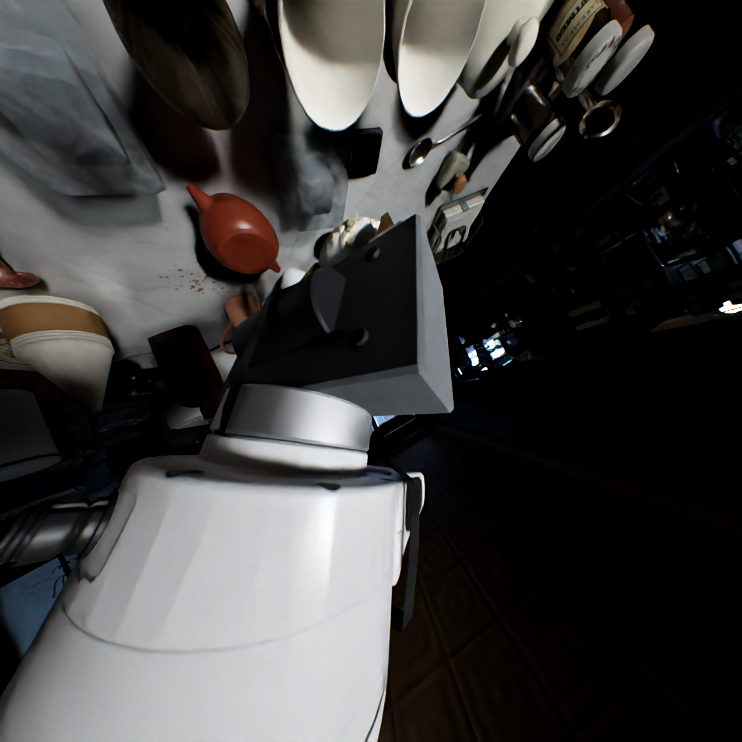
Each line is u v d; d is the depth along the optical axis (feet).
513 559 6.523
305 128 0.678
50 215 0.566
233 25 0.346
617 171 2.907
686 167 3.073
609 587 4.825
